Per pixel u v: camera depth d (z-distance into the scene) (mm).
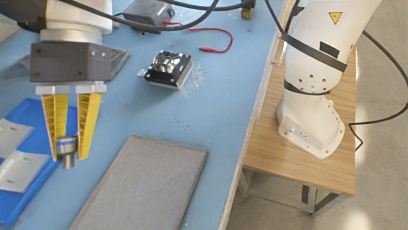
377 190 1115
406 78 422
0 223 323
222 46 594
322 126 575
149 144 419
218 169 399
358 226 1017
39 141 415
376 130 1321
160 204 359
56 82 311
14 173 374
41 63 299
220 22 656
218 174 393
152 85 506
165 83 486
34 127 427
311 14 331
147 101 480
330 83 345
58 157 309
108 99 479
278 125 661
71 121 442
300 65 333
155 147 416
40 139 417
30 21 263
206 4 710
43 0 275
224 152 418
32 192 359
